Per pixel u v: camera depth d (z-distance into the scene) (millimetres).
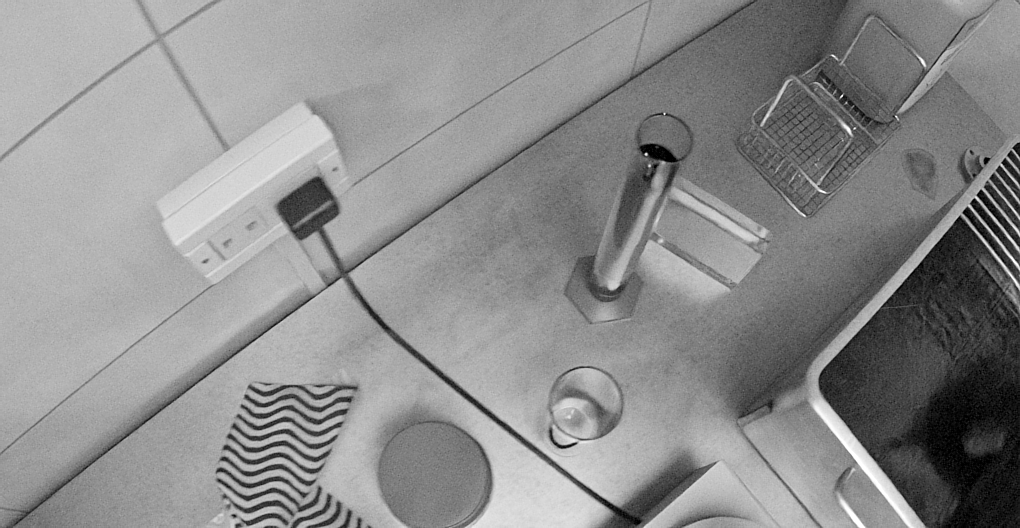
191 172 416
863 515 496
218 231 423
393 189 618
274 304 633
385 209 637
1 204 314
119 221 400
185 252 413
